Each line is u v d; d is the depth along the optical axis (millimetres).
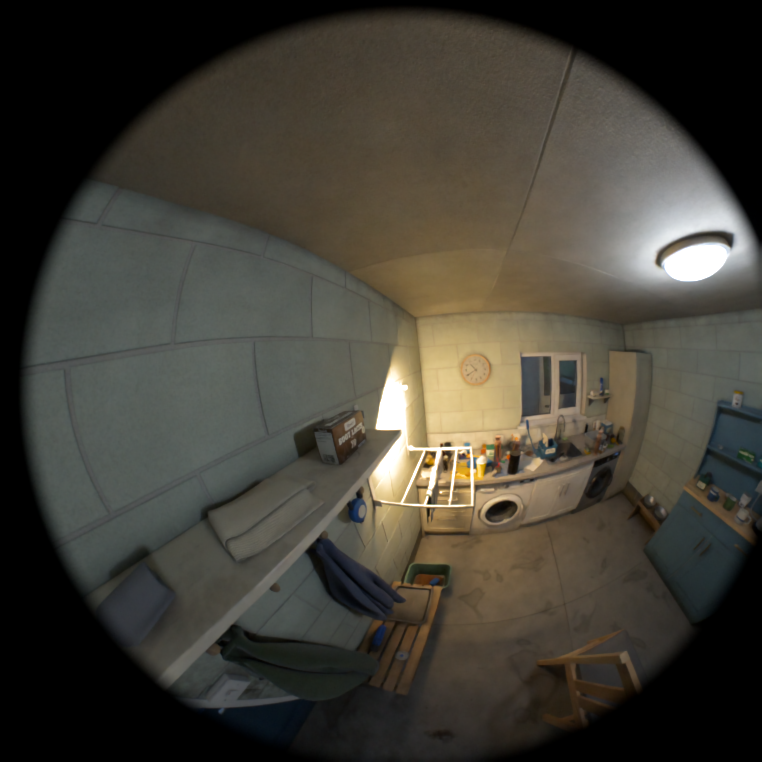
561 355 1693
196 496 135
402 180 225
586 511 1163
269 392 391
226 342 263
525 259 590
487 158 114
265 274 334
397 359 1353
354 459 451
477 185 218
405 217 393
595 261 342
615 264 260
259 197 139
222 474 221
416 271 834
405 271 825
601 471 1095
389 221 409
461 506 738
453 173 189
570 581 428
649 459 556
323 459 431
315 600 275
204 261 140
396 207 340
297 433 474
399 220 408
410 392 1626
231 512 156
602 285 516
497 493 1515
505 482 1476
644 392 756
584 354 1527
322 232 396
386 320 1187
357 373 826
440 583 1040
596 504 1140
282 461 404
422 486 1661
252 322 328
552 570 697
